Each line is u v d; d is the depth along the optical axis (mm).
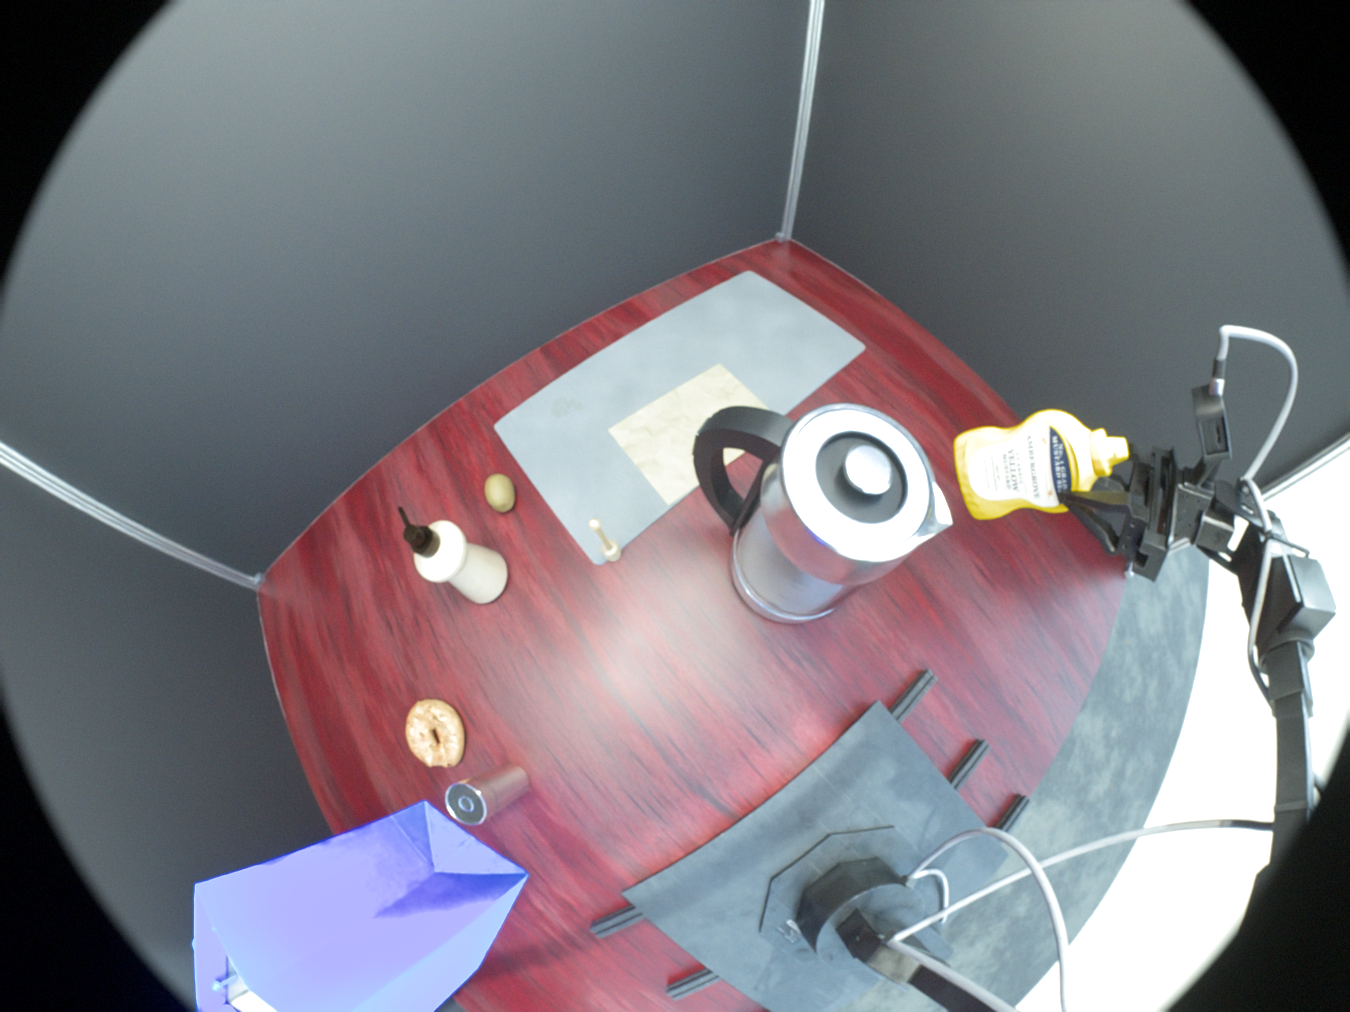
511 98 282
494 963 230
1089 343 365
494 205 397
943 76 268
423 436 584
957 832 286
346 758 355
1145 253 198
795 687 417
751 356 621
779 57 380
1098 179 197
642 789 370
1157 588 1043
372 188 266
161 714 135
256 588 456
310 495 486
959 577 459
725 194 616
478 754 381
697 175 546
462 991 189
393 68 165
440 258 406
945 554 475
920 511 245
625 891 289
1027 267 396
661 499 518
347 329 375
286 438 392
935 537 486
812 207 688
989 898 615
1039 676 381
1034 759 326
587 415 579
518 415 585
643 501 517
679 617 458
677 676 428
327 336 357
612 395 593
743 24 303
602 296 656
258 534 427
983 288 497
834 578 265
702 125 459
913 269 601
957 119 312
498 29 192
